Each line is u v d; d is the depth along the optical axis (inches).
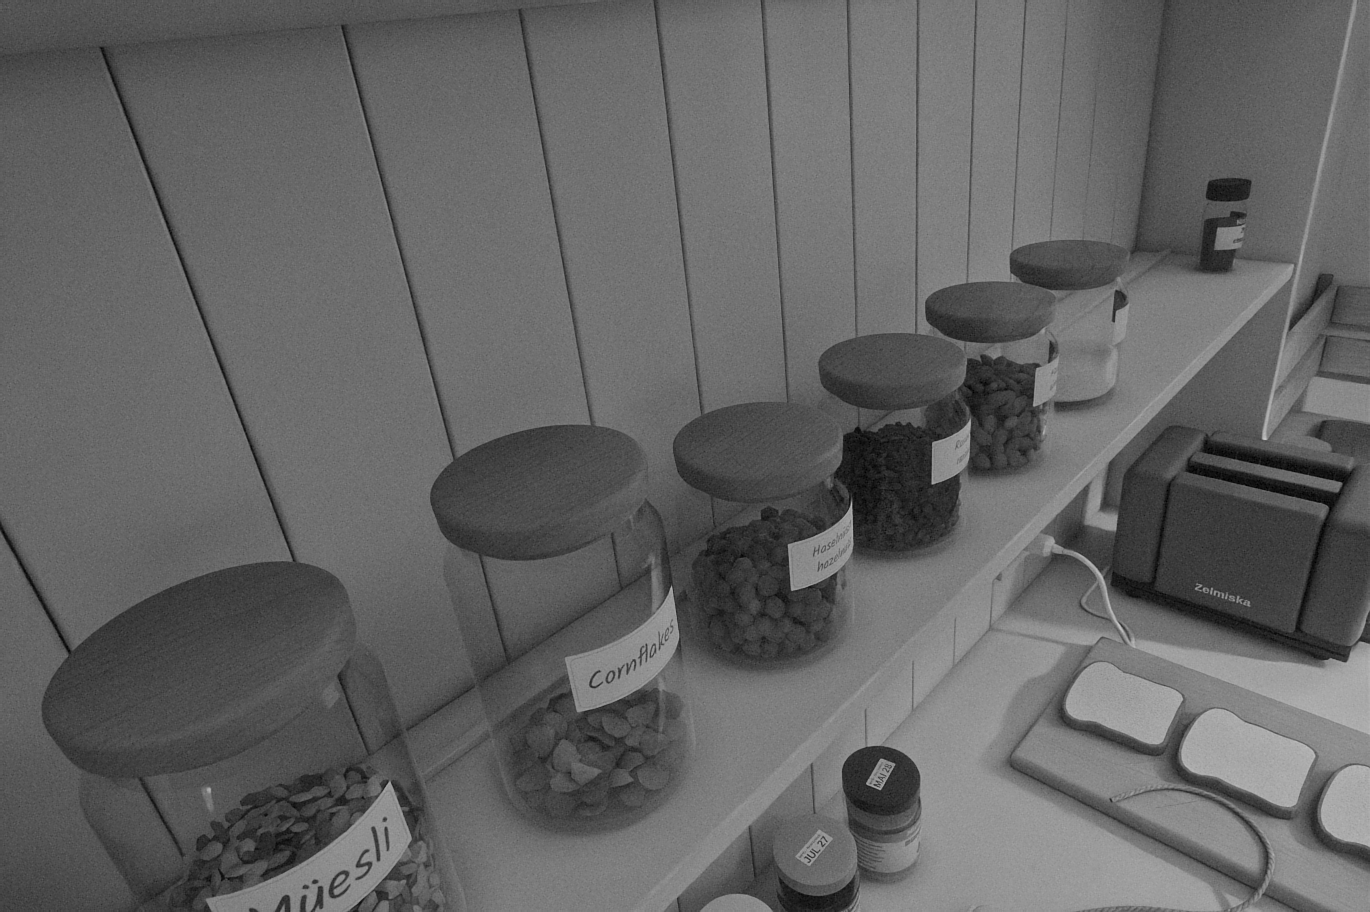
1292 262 39.96
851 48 23.83
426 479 17.38
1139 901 29.08
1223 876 29.54
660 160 19.80
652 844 15.12
